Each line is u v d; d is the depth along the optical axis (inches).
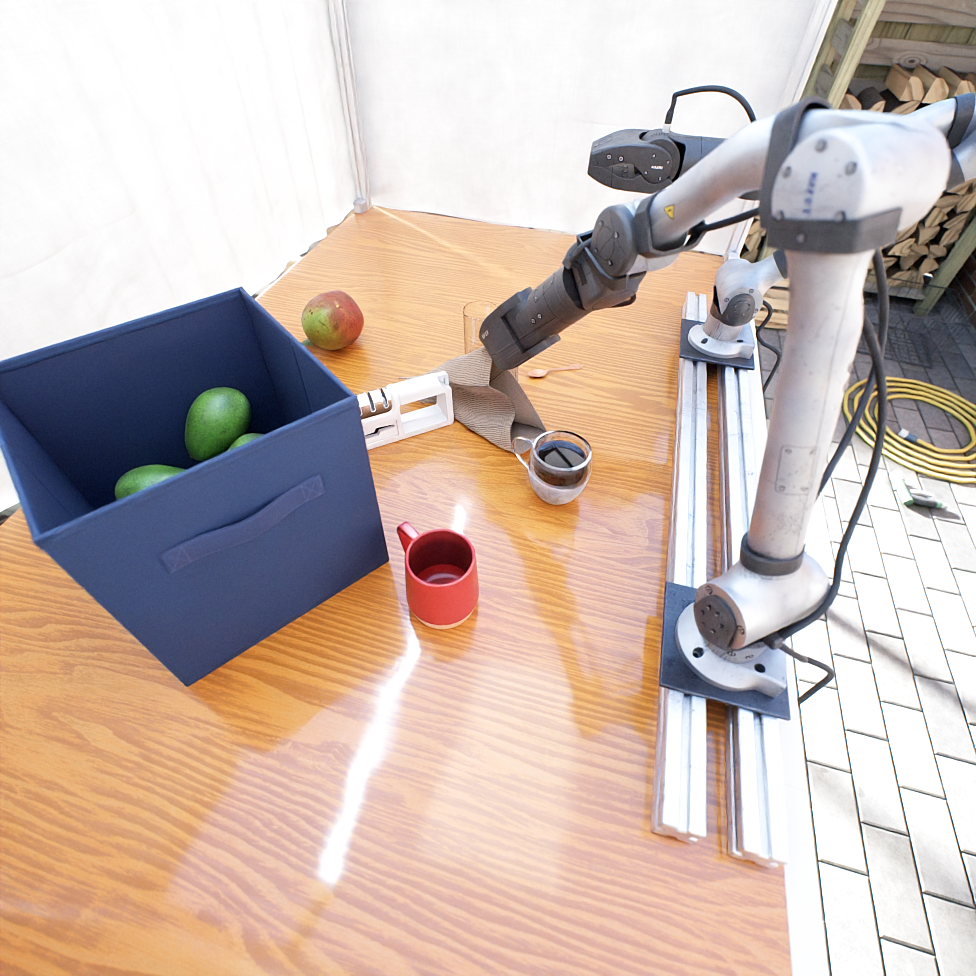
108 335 22.32
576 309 24.77
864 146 11.55
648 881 19.16
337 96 50.69
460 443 33.99
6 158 25.57
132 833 19.65
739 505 29.10
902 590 67.11
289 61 42.77
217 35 35.82
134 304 34.38
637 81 45.15
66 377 22.26
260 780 20.94
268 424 30.26
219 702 22.87
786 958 17.87
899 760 53.70
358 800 20.58
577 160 50.72
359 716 22.66
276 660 24.18
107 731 21.96
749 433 33.06
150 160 32.98
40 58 25.95
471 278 48.44
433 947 17.79
